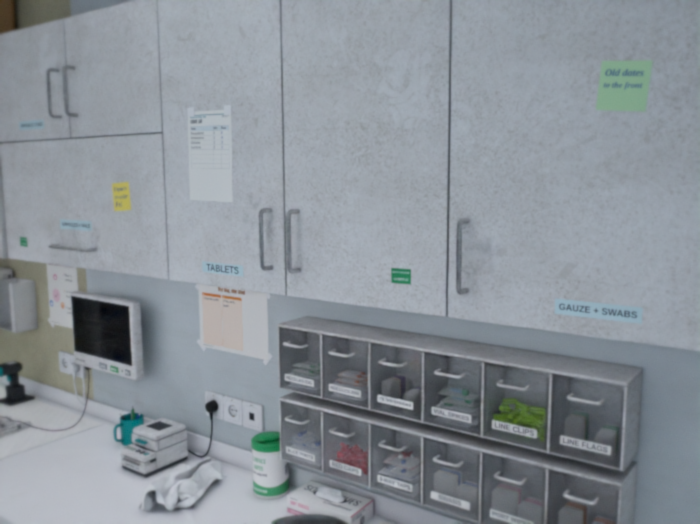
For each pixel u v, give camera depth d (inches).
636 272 41.58
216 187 62.45
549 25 42.95
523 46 44.10
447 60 47.38
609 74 41.15
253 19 57.49
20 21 102.26
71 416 101.54
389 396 64.34
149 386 93.68
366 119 51.93
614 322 42.71
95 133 72.49
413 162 49.93
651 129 40.14
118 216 71.77
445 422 61.03
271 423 80.42
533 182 44.76
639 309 41.71
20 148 81.74
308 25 54.15
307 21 54.16
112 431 95.76
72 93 74.13
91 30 70.85
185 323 87.59
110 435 94.29
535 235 45.09
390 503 70.64
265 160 58.53
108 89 70.29
